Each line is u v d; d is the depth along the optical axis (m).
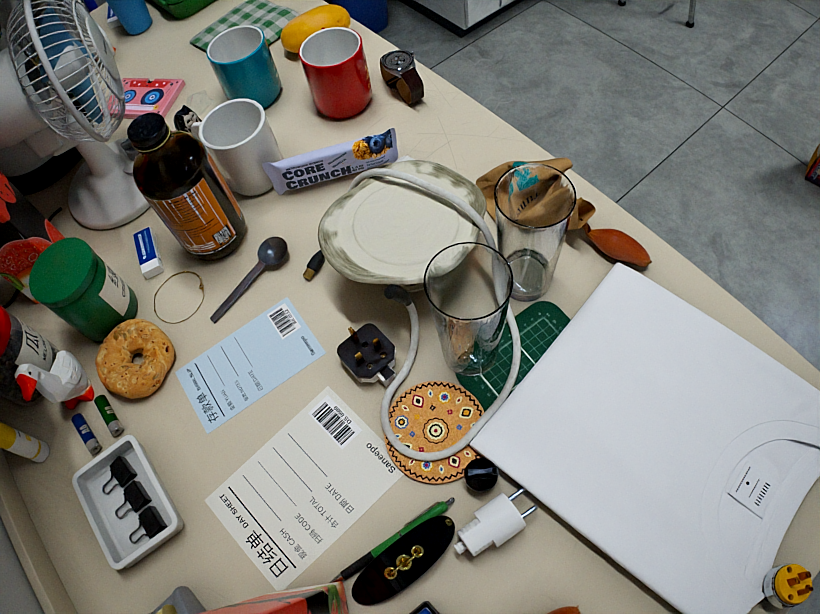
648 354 0.552
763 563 0.451
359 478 0.546
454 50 1.977
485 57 1.945
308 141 0.755
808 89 1.760
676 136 1.707
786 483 0.481
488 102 1.841
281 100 0.799
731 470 0.491
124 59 0.899
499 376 0.577
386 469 0.547
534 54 1.931
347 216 0.588
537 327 0.597
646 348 0.555
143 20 0.911
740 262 1.486
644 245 0.632
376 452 0.556
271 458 0.563
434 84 0.781
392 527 0.523
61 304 0.557
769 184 1.594
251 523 0.534
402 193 0.597
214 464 0.567
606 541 0.475
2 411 0.617
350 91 0.723
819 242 1.488
